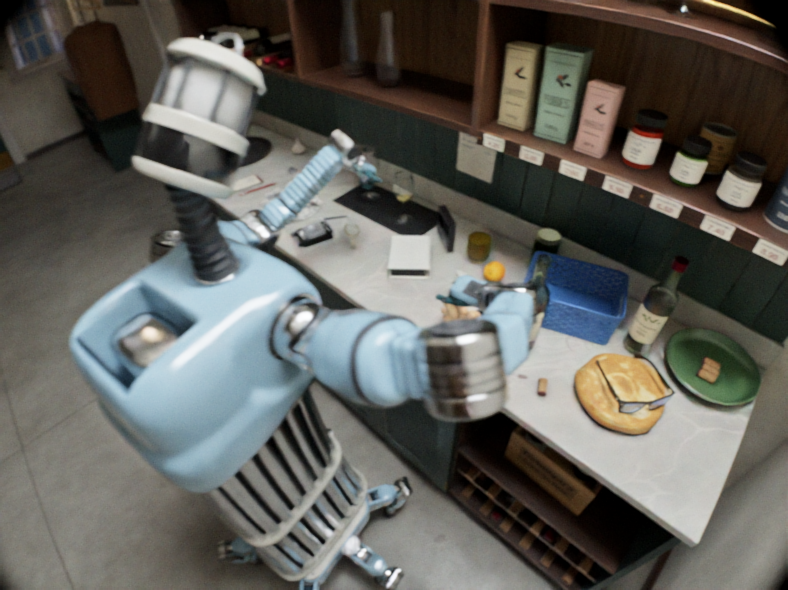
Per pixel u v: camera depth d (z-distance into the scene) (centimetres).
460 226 153.5
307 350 60.1
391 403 49.7
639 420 90.8
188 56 48.4
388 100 118.1
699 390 97.5
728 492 128.5
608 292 121.0
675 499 81.4
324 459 107.8
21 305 275.3
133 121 402.2
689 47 79.5
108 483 182.6
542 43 102.3
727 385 98.6
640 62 88.8
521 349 50.2
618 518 119.6
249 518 91.3
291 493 97.2
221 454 64.3
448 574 153.1
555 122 92.0
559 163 89.6
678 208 75.8
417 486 178.2
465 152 141.1
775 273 89.7
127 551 161.1
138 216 348.7
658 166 85.4
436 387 41.9
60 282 290.9
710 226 73.0
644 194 79.5
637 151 81.5
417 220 156.2
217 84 51.0
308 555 124.7
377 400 48.9
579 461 89.8
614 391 91.0
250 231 103.4
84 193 389.5
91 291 281.2
